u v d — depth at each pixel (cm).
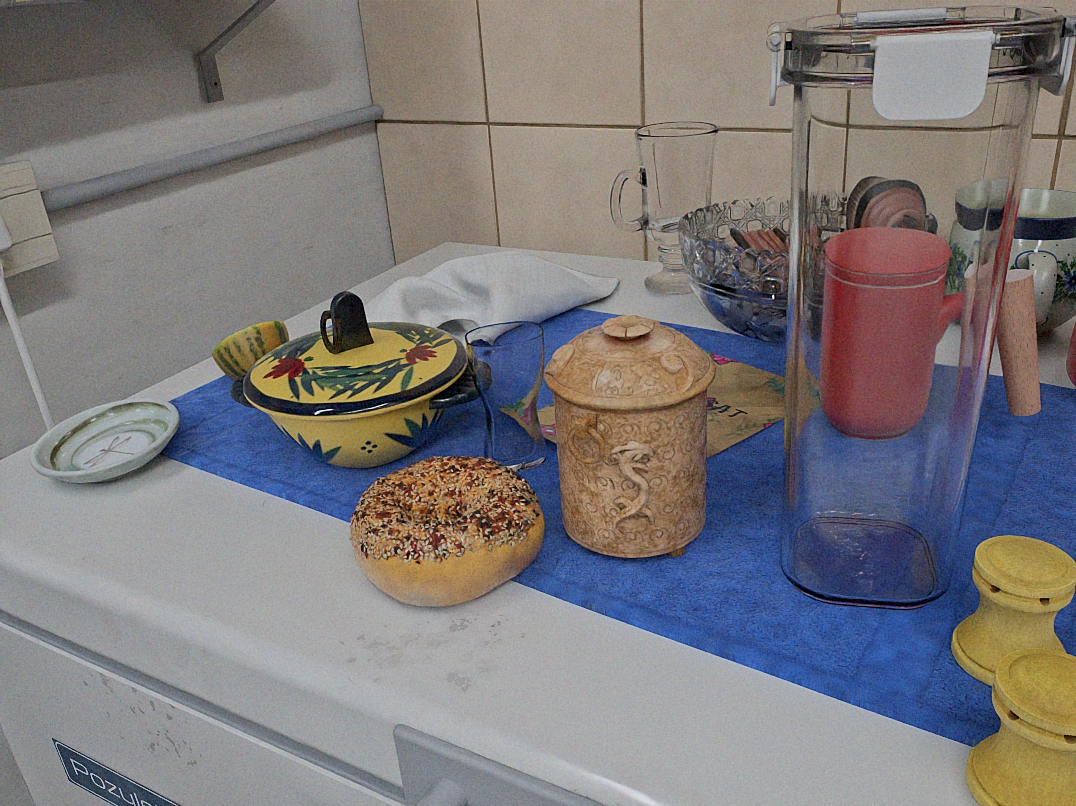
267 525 55.6
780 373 68.9
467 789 39.9
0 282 72.7
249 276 103.3
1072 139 81.0
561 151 105.7
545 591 47.8
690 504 48.0
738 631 43.6
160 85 89.6
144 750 57.4
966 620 41.4
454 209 116.4
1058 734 31.1
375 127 117.3
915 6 82.5
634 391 44.0
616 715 40.0
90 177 84.8
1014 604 37.6
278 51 101.7
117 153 86.8
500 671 42.9
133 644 51.1
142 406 66.5
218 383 74.5
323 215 112.0
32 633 59.0
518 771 38.4
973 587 45.3
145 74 88.0
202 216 96.4
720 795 35.9
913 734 37.9
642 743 38.5
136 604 49.9
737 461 57.8
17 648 60.6
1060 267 68.1
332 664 44.2
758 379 67.9
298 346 60.6
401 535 45.7
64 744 63.4
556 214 109.4
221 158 94.7
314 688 43.9
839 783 36.0
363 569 47.7
